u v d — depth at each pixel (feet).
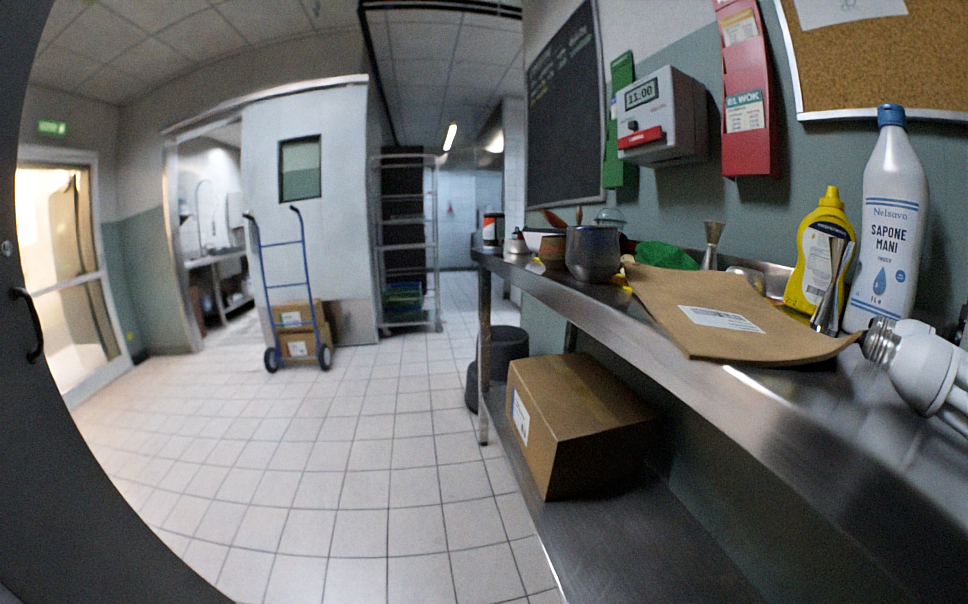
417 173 9.878
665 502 1.813
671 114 1.309
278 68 4.398
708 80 1.214
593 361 2.863
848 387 0.270
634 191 2.372
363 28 3.859
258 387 5.025
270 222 5.727
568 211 3.713
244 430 3.705
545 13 3.007
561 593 1.269
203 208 8.569
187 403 4.032
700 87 1.241
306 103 4.903
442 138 14.986
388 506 2.856
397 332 8.382
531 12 3.420
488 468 3.524
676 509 1.721
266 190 5.423
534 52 3.739
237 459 3.077
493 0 3.914
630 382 2.722
